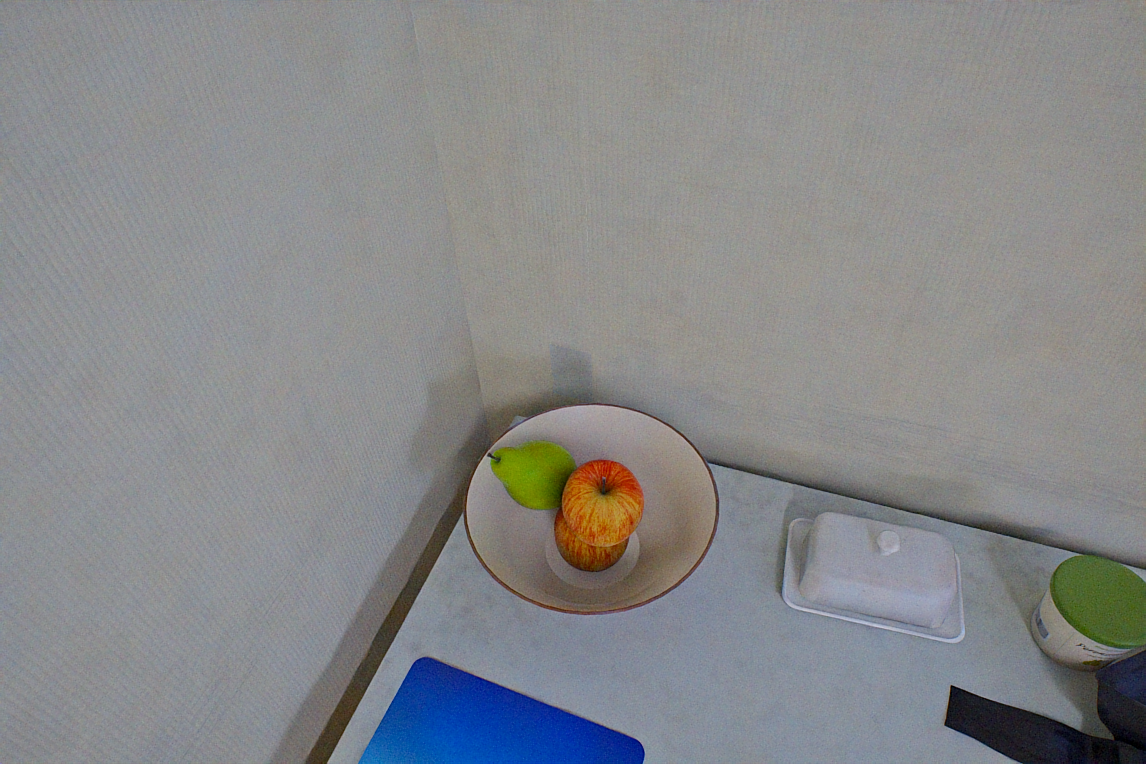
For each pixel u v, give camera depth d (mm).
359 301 648
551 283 785
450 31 626
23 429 378
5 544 381
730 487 821
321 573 684
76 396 403
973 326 644
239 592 575
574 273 764
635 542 770
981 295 621
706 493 714
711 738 639
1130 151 507
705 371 794
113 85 384
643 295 752
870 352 702
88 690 453
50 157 361
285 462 596
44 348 380
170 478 482
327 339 615
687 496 739
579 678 682
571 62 608
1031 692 650
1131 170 515
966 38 496
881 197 594
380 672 694
